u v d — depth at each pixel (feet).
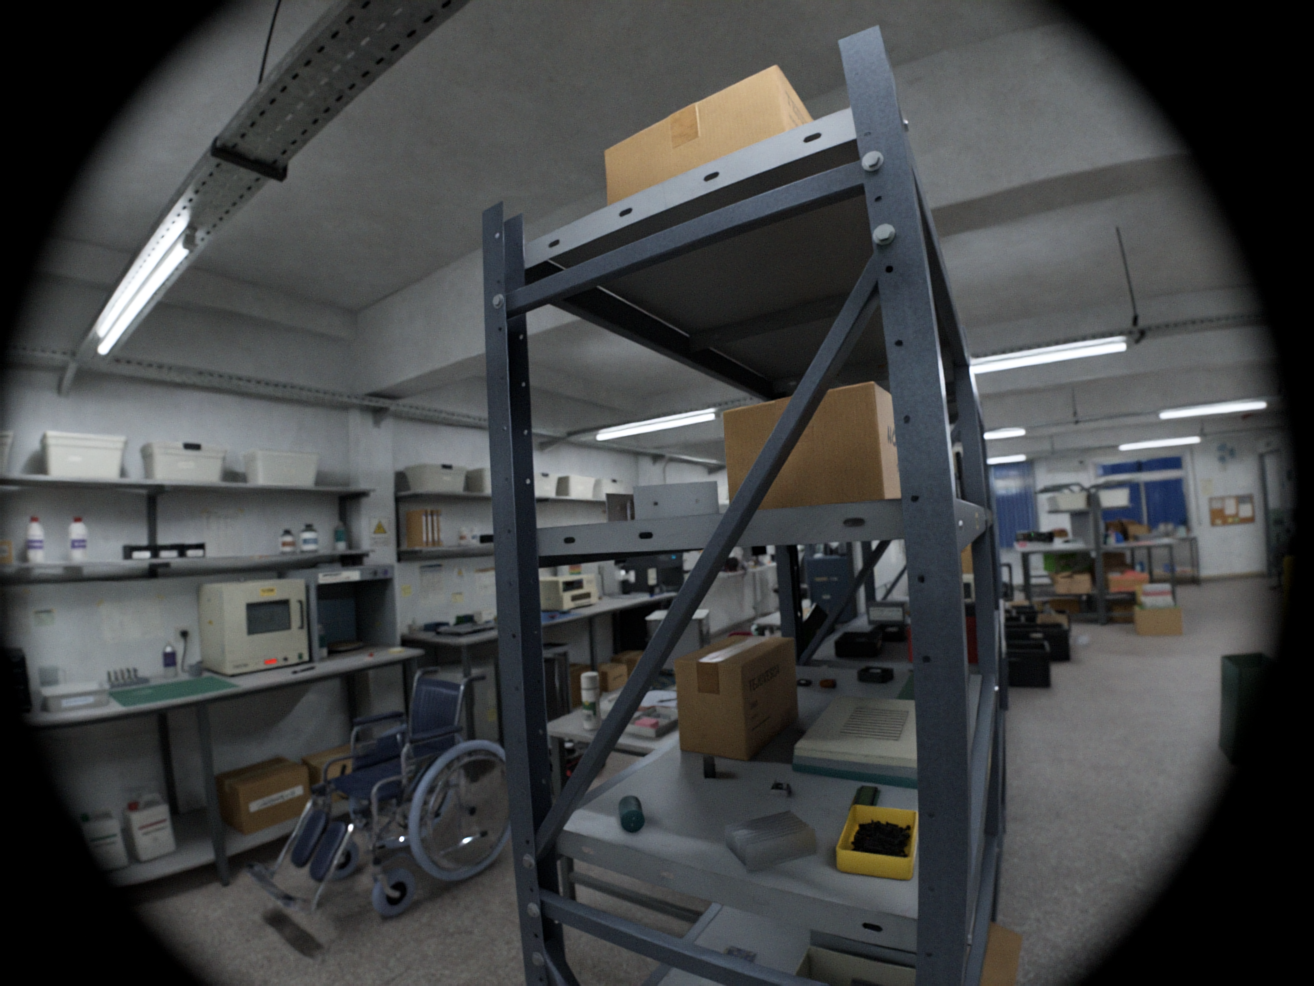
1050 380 14.549
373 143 6.983
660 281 3.424
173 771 8.648
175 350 9.458
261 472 9.745
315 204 8.150
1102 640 18.855
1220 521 27.873
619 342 15.516
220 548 9.929
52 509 7.682
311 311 11.366
